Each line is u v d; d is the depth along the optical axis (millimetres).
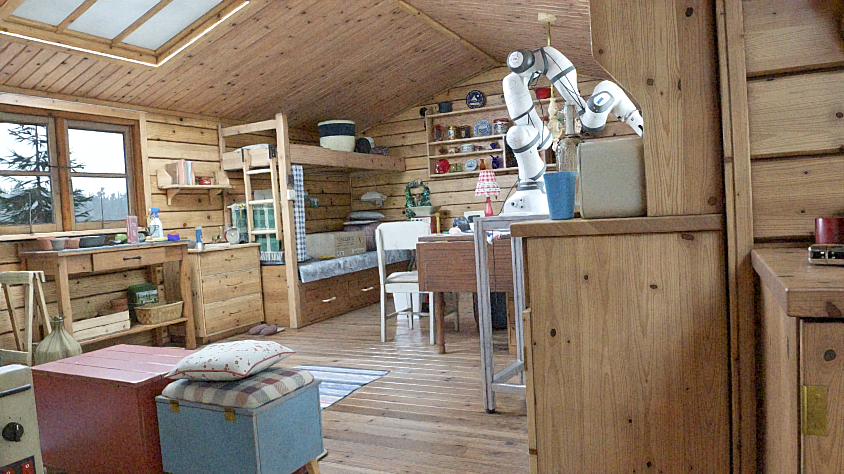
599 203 1132
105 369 2002
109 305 4019
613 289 1104
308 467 1926
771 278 673
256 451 1663
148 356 2174
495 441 2201
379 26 4334
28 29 3033
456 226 3644
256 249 4819
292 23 3874
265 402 1711
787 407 654
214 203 4947
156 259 3882
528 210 2489
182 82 4171
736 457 993
